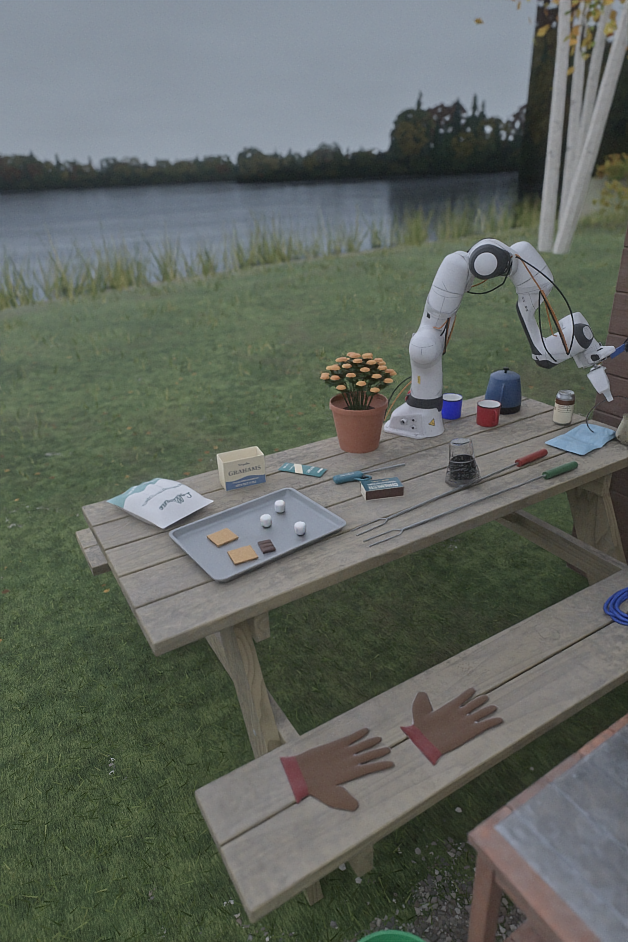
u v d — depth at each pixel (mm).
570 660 1633
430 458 2068
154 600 1443
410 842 1659
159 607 1416
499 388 2363
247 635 1495
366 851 1258
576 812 1028
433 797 1309
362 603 2563
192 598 1440
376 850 1644
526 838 992
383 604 2553
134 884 1595
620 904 903
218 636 1830
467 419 2367
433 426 2220
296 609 2548
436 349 2035
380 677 2191
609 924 881
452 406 2341
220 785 1345
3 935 1506
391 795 1306
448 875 1580
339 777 1341
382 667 2234
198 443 4095
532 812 1031
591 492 2068
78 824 1748
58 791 1844
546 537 2296
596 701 2058
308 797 1310
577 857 964
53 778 1884
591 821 1014
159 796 1813
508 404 2372
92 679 2245
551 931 884
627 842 982
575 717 2003
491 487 1866
